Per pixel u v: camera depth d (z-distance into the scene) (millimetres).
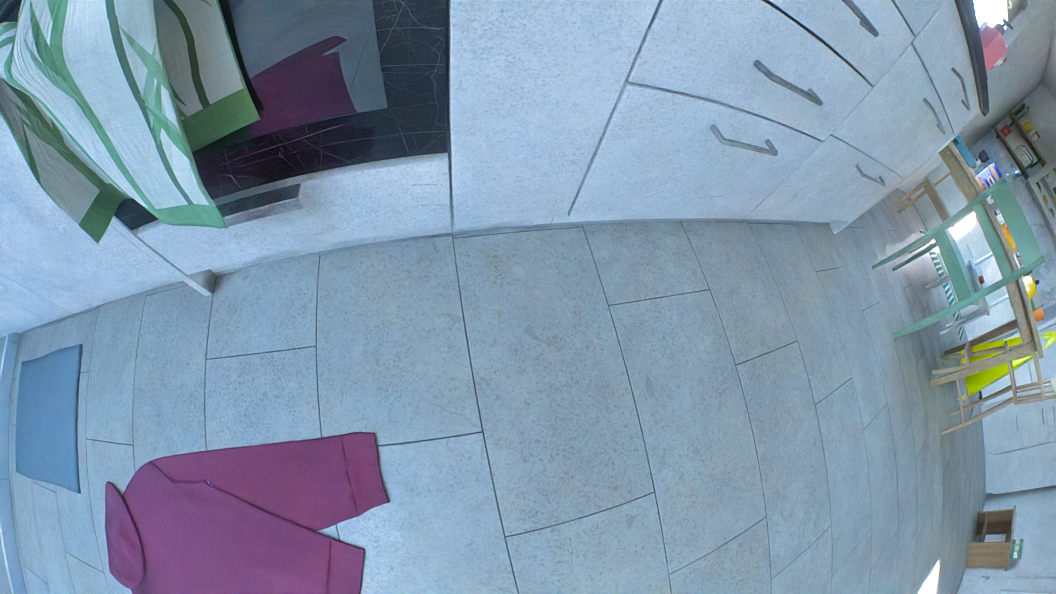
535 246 703
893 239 1193
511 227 702
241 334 534
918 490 570
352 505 453
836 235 978
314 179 384
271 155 318
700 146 465
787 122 403
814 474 577
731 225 838
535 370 602
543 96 349
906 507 538
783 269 816
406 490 488
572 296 670
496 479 518
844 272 896
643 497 532
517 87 331
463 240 685
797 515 531
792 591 441
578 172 498
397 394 549
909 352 840
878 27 167
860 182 601
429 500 487
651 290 704
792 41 248
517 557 466
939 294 1216
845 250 956
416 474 502
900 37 160
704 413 611
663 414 600
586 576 461
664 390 619
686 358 653
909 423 691
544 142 425
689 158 494
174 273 433
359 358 562
